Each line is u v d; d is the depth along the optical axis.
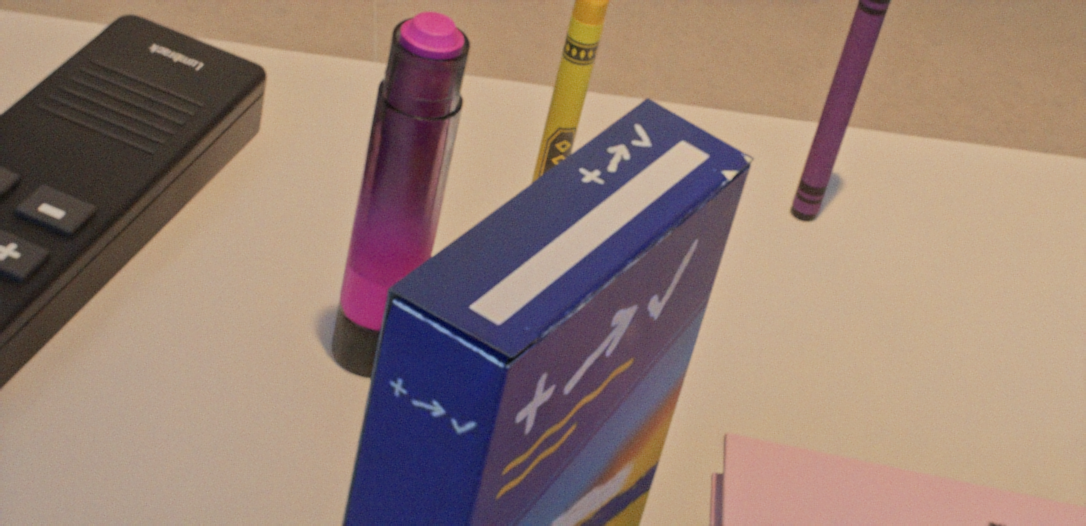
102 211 0.524
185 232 0.555
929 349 0.580
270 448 0.501
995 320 0.596
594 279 0.373
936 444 0.550
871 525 0.477
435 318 0.359
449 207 0.585
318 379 0.522
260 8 1.421
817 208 0.612
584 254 0.377
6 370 0.496
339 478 0.498
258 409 0.510
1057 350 0.591
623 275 0.380
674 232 0.393
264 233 0.561
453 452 0.368
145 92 0.565
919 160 0.651
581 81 0.532
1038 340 0.593
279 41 1.396
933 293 0.600
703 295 0.427
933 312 0.593
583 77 0.531
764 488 0.479
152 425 0.499
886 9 0.574
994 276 0.612
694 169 0.404
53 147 0.539
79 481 0.481
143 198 0.534
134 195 0.531
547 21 1.481
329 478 0.497
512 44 1.450
